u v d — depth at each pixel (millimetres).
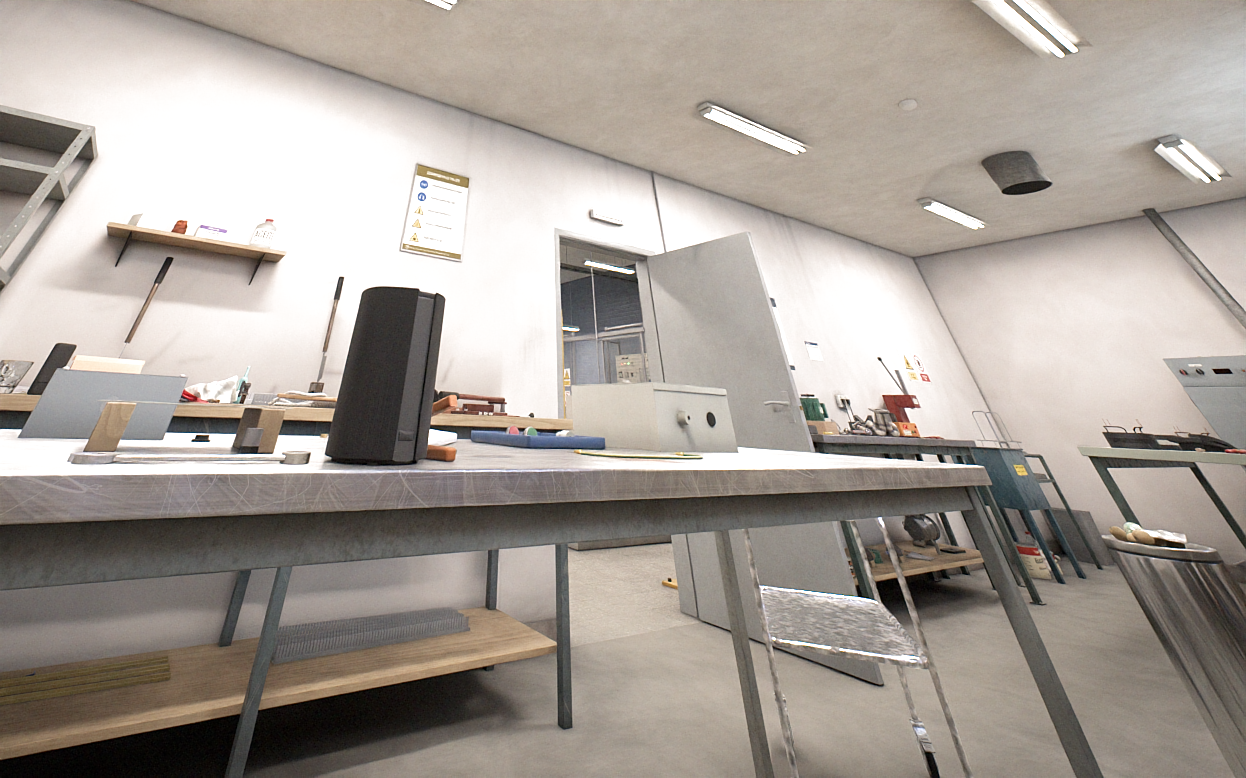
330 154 3077
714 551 2782
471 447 869
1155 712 1984
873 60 3166
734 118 3736
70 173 2333
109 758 1474
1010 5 2658
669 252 3880
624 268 9124
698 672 2143
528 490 535
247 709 1380
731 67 3283
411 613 2011
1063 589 3583
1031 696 2065
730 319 3259
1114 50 3000
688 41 3077
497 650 1809
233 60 3087
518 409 2812
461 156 3605
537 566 2438
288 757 1511
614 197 4221
